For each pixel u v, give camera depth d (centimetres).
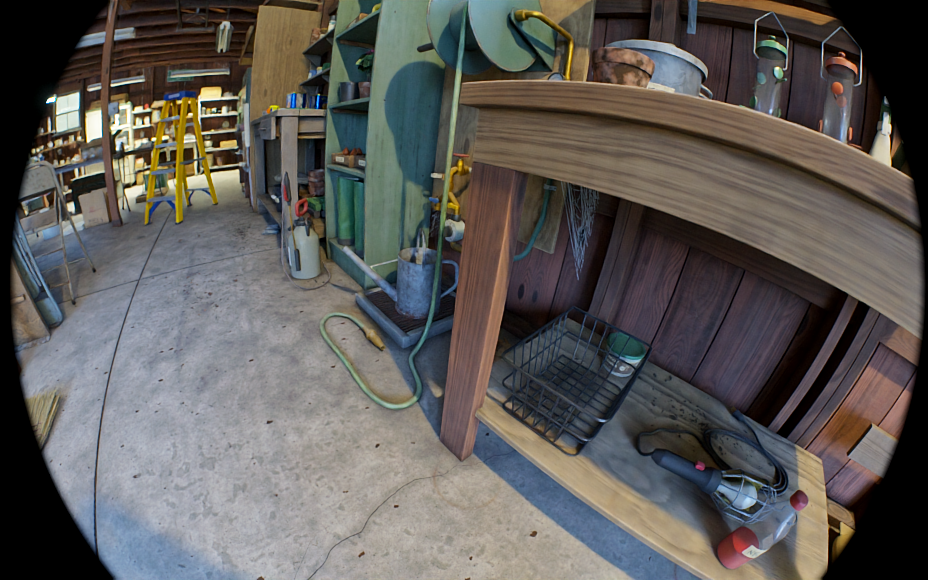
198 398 70.9
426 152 133.8
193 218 224.4
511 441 58.8
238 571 35.5
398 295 122.7
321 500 56.4
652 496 46.1
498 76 100.7
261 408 75.4
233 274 142.7
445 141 129.1
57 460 29.0
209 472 52.6
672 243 82.9
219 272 142.2
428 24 70.2
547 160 38.4
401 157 126.2
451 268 163.3
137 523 32.3
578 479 50.6
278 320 114.8
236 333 102.0
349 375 95.4
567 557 50.5
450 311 131.6
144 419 56.5
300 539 46.7
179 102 401.4
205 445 58.6
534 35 73.6
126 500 35.1
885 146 21.6
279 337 105.5
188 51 364.3
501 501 63.5
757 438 55.2
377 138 114.7
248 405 74.9
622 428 62.7
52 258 113.1
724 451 54.3
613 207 90.6
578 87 30.1
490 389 71.7
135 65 302.0
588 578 45.5
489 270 50.8
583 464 53.8
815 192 16.8
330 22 172.4
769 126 17.3
